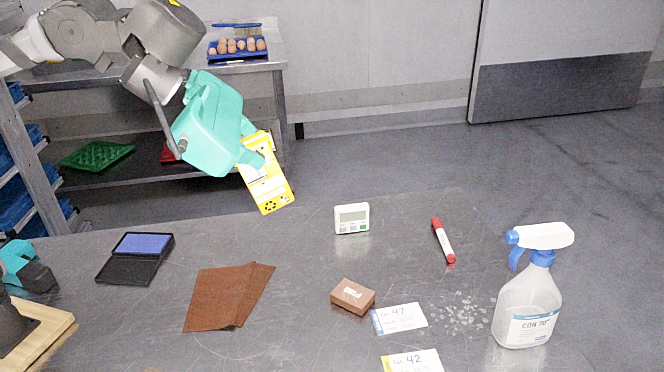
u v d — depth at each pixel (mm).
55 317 806
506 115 3332
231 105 619
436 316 802
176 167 2543
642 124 3267
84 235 1031
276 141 2763
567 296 1943
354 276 892
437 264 911
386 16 2913
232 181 2817
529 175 2753
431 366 717
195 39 515
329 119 3237
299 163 2972
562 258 2140
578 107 3395
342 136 3273
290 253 955
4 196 1874
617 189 2596
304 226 1030
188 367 733
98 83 2105
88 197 2724
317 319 806
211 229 1033
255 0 2736
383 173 2832
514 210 2466
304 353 747
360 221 989
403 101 3248
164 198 2686
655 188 2591
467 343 752
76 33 486
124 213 2572
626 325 1805
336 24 2890
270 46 2411
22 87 2060
